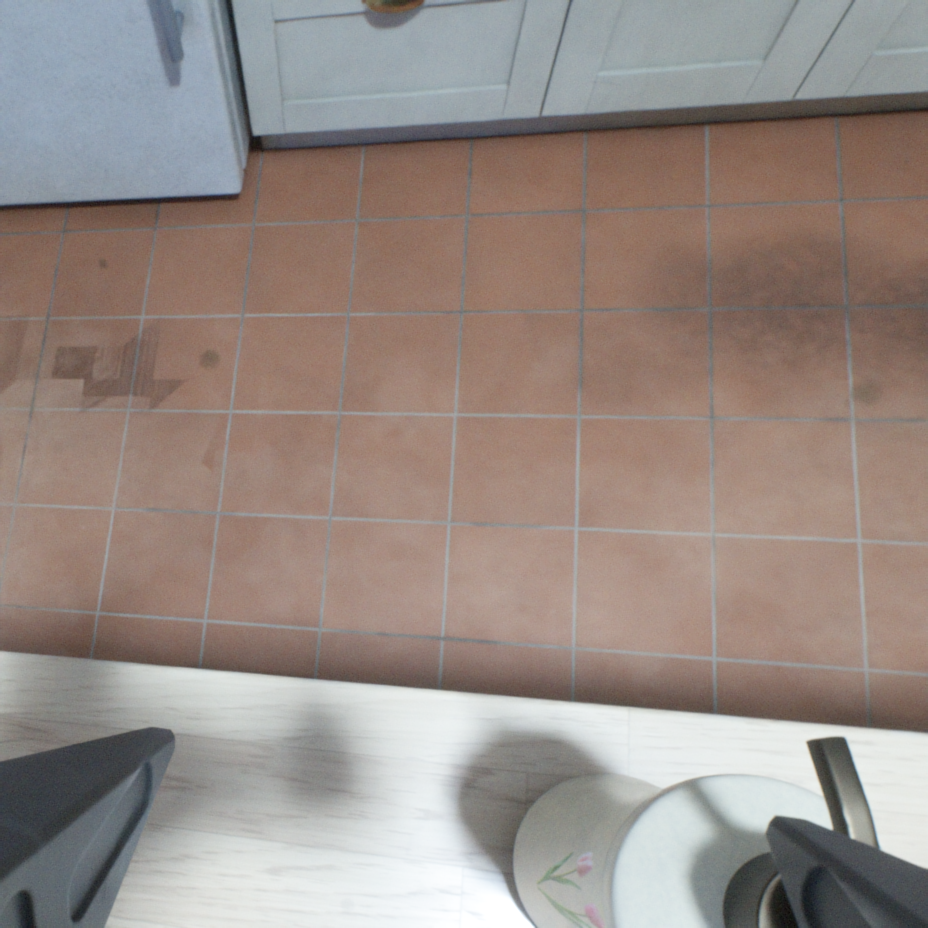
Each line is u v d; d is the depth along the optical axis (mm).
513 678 1182
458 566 1237
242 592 1299
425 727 327
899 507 1129
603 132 1355
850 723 1080
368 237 1401
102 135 1328
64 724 359
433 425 1297
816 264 1231
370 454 1308
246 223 1459
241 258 1444
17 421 1462
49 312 1503
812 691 1098
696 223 1285
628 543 1193
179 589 1322
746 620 1136
